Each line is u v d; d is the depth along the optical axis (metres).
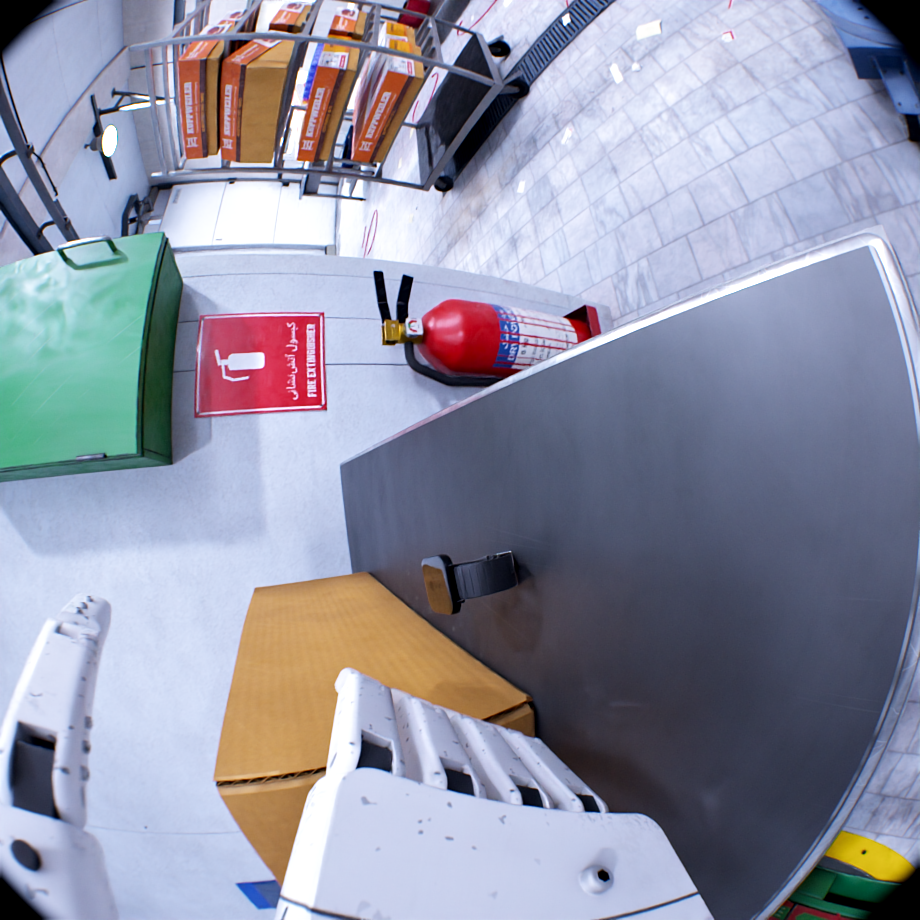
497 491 0.191
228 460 0.569
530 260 1.364
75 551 0.412
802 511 0.064
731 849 0.056
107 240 0.311
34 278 0.265
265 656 0.229
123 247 0.347
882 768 0.225
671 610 0.101
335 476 0.655
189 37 0.444
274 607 0.348
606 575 0.127
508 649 0.190
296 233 5.546
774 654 0.067
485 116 1.456
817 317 0.054
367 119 1.181
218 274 0.564
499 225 1.515
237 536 0.566
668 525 0.102
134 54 1.375
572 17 0.741
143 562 0.479
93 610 0.061
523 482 0.170
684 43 0.465
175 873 0.323
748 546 0.078
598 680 0.129
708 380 0.086
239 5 1.481
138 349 0.370
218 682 0.512
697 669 0.089
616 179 0.906
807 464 0.062
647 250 0.882
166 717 0.448
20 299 0.254
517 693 0.174
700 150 0.621
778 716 0.061
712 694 0.083
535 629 0.168
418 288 0.758
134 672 0.435
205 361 0.553
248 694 0.174
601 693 0.127
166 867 0.319
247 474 0.583
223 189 4.865
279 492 0.607
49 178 1.343
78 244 0.282
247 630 0.279
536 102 1.111
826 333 0.053
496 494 0.192
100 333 0.339
